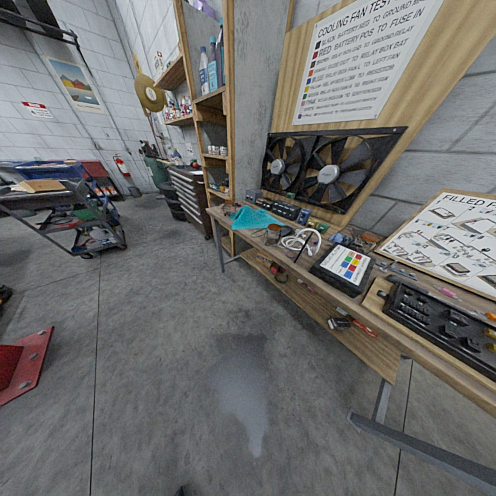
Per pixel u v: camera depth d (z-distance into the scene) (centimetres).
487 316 36.6
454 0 33.1
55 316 106.1
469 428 71.6
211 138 112.5
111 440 63.4
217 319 110.4
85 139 259.6
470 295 42.6
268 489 56.0
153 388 77.5
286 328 107.5
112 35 215.6
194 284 137.2
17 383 75.5
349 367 89.7
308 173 77.6
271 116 85.3
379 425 59.2
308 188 76.3
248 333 103.2
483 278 41.8
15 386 74.5
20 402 71.1
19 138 220.3
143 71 209.3
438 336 28.5
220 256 128.6
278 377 84.0
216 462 60.3
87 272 142.8
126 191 344.7
